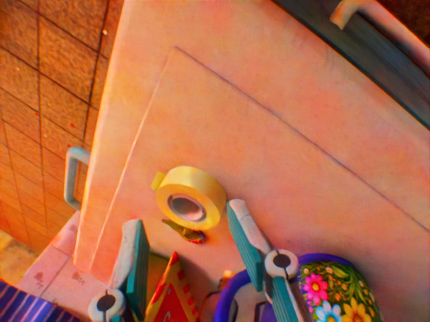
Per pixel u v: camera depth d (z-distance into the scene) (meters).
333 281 0.186
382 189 0.163
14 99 1.381
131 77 0.168
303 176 0.174
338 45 0.169
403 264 0.200
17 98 1.371
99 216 0.318
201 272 0.324
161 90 0.164
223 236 0.252
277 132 0.158
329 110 0.141
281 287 0.114
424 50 0.220
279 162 0.173
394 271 0.210
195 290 0.373
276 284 0.117
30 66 1.179
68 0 0.902
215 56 0.142
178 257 0.316
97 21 0.925
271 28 0.127
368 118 0.138
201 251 0.286
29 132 1.545
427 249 0.182
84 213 0.329
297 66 0.132
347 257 0.216
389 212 0.170
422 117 0.181
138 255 0.143
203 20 0.131
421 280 0.207
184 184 0.188
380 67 0.209
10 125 1.567
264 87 0.145
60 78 1.169
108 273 0.459
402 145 0.141
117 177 0.248
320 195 0.180
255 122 0.158
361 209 0.177
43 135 1.516
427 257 0.187
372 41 0.292
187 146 0.189
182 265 0.328
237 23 0.127
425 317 0.247
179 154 0.197
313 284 0.187
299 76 0.135
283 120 0.154
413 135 0.142
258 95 0.149
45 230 2.674
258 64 0.137
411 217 0.170
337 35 0.190
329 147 0.156
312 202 0.187
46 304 0.502
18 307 0.499
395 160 0.147
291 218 0.205
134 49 0.153
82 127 1.349
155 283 0.285
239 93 0.150
